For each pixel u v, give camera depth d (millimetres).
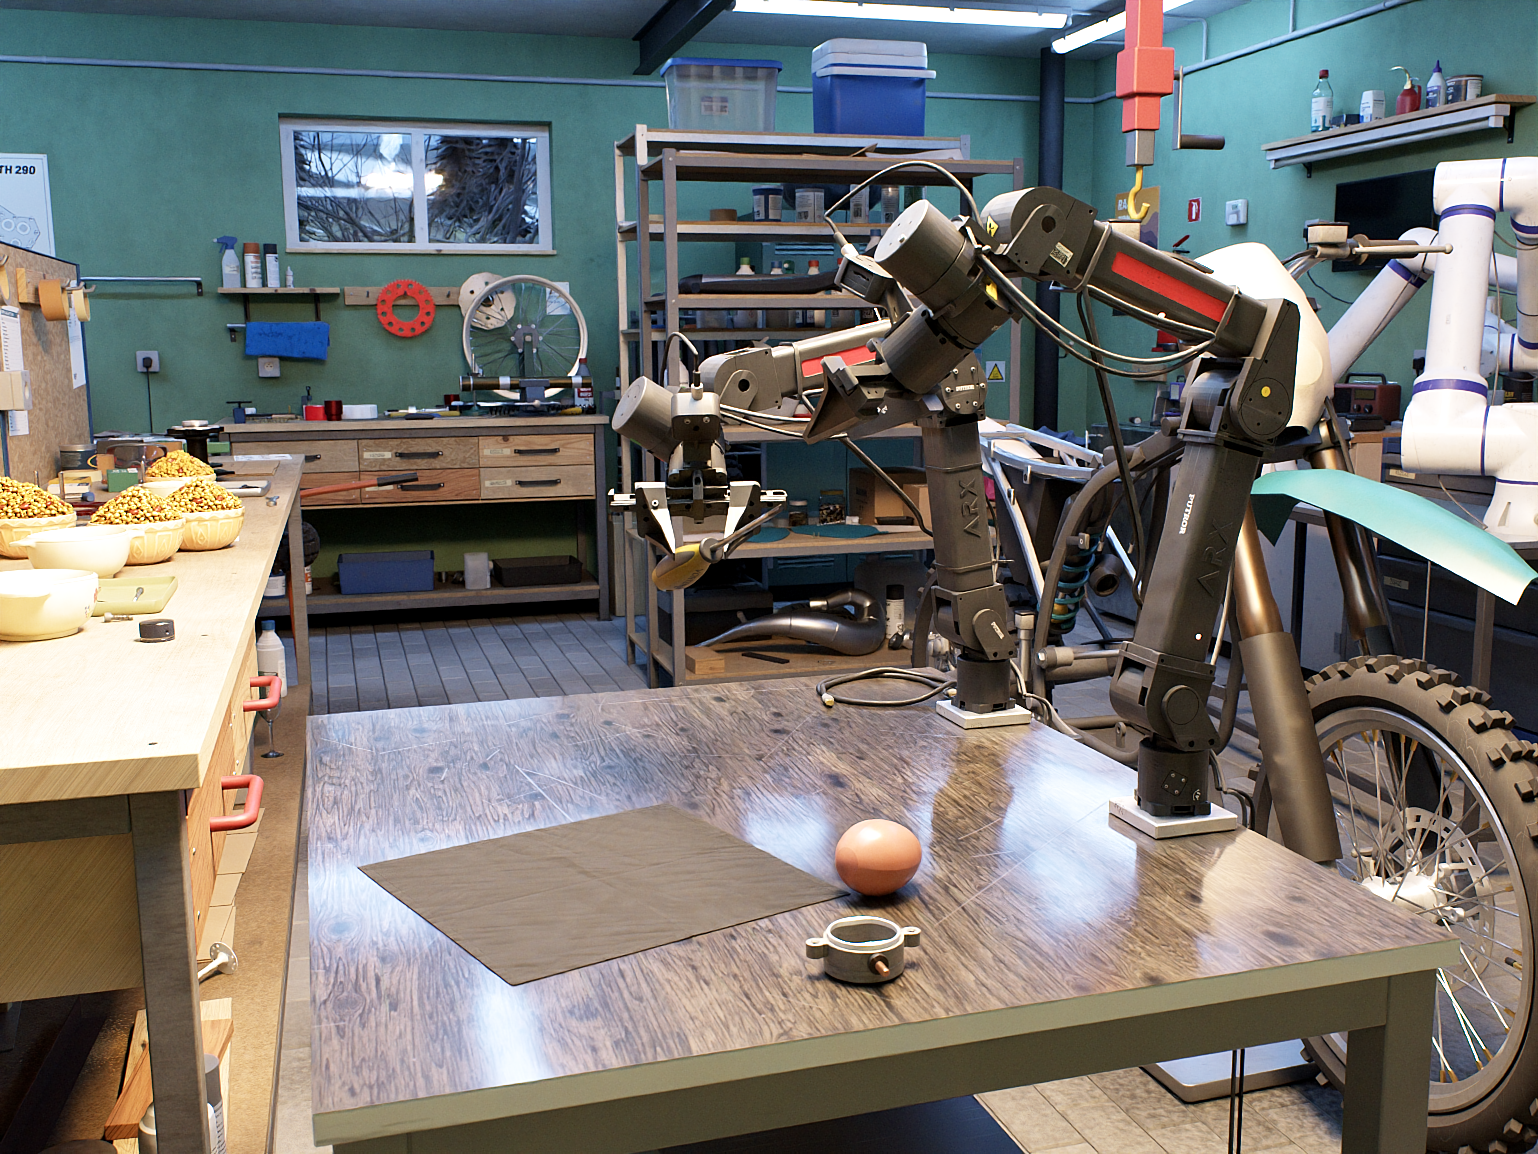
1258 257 2370
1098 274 1215
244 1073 2199
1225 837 1306
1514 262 4091
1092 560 2973
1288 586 5252
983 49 7261
